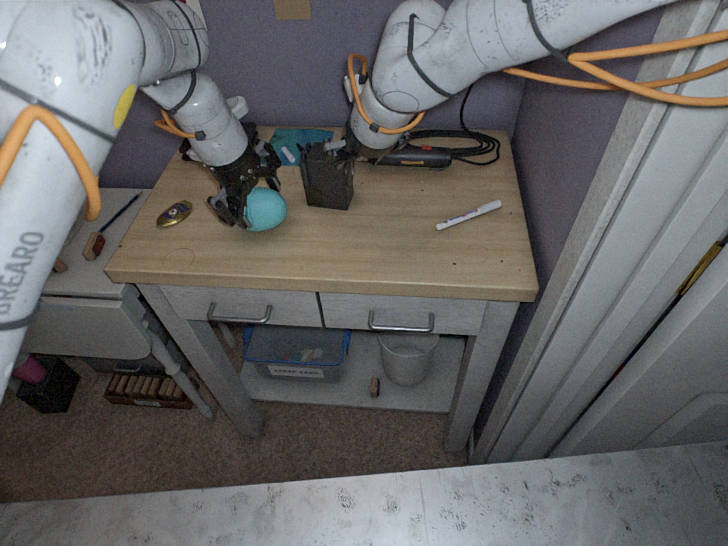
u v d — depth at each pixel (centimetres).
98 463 144.3
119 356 111.3
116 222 107.6
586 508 56.3
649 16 43.7
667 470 58.8
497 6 33.4
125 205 110.4
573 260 57.8
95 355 112.1
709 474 58.2
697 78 34.7
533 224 82.1
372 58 91.4
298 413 153.1
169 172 94.9
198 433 149.7
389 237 80.1
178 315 89.5
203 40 48.9
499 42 34.7
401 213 84.0
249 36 90.1
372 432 147.9
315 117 103.0
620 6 27.6
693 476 58.2
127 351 108.8
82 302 94.8
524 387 83.2
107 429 151.6
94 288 94.5
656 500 56.5
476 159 93.9
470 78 40.0
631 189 46.1
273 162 75.0
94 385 162.4
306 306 83.0
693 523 54.7
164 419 153.3
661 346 61.6
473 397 110.3
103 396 153.0
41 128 19.8
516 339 90.7
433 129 100.7
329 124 104.1
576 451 92.7
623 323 62.0
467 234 79.9
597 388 79.3
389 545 54.5
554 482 58.4
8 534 56.5
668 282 56.3
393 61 41.0
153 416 154.1
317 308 83.2
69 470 143.1
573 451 92.7
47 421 154.1
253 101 101.2
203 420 152.6
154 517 57.4
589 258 55.2
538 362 75.3
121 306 94.4
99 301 94.8
